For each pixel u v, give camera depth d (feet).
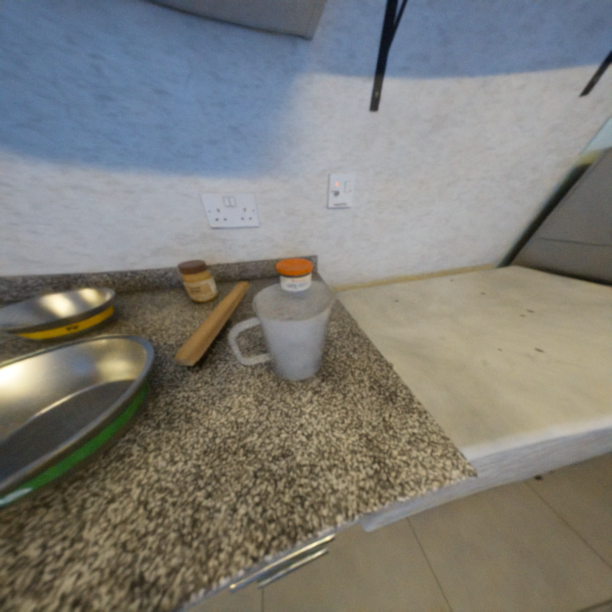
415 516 2.633
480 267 2.992
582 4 1.653
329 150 1.660
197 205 1.649
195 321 1.432
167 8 1.179
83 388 0.966
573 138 2.194
